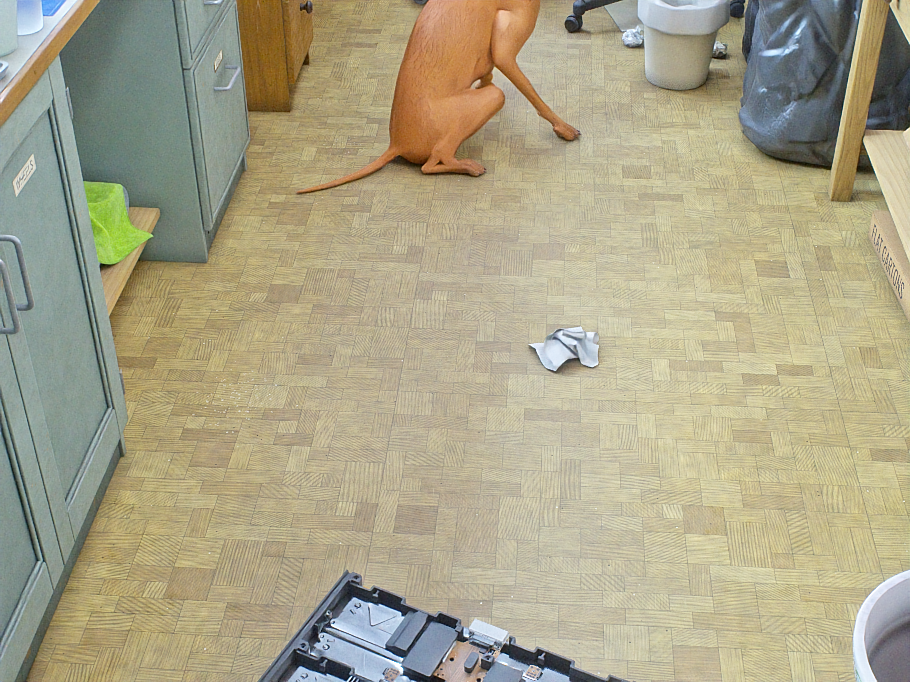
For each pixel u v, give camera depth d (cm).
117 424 245.0
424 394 271.9
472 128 345.4
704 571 230.9
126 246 290.6
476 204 335.4
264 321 293.4
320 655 196.2
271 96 376.0
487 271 309.9
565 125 362.8
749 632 219.5
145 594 226.7
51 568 213.8
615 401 269.9
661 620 221.7
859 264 312.1
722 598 225.7
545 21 433.1
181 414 266.7
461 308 297.4
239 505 244.9
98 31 279.9
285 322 293.1
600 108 380.3
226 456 256.2
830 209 333.1
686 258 314.3
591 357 280.7
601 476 251.2
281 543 236.8
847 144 326.6
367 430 262.5
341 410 267.7
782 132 344.7
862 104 320.0
